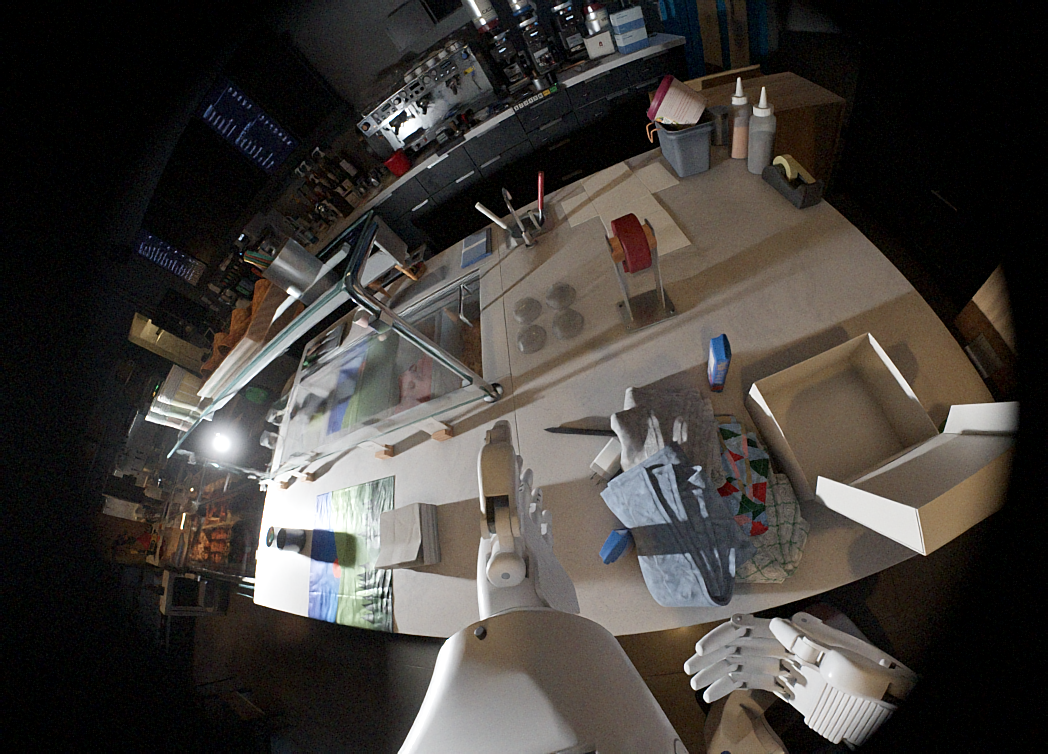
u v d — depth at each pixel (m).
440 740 0.060
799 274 0.446
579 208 0.772
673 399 0.441
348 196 1.924
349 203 1.846
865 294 0.380
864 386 0.339
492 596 0.121
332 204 1.761
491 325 0.716
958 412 0.191
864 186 1.093
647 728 0.053
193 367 3.653
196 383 0.525
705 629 0.910
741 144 0.578
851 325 0.377
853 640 0.116
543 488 0.495
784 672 0.147
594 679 0.070
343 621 0.542
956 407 0.193
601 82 1.356
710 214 0.582
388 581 0.541
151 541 1.742
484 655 0.086
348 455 0.759
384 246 0.431
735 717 0.543
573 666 0.075
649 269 0.589
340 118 1.660
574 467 0.488
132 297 2.212
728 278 0.505
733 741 0.490
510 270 0.778
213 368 0.419
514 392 0.603
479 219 2.074
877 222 1.162
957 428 0.195
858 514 0.190
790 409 0.379
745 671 0.160
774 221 0.507
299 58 1.218
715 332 0.477
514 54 1.387
